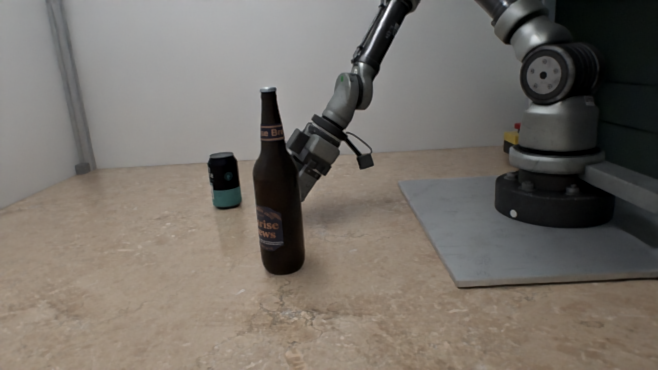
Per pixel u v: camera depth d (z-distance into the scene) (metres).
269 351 0.417
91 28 1.168
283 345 0.424
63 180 1.213
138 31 1.169
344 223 0.728
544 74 0.625
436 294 0.497
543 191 0.649
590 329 0.419
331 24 1.158
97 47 1.181
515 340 0.410
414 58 1.178
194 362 0.408
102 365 0.412
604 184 0.575
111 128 1.239
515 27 0.668
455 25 1.155
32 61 1.062
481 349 0.401
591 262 0.523
